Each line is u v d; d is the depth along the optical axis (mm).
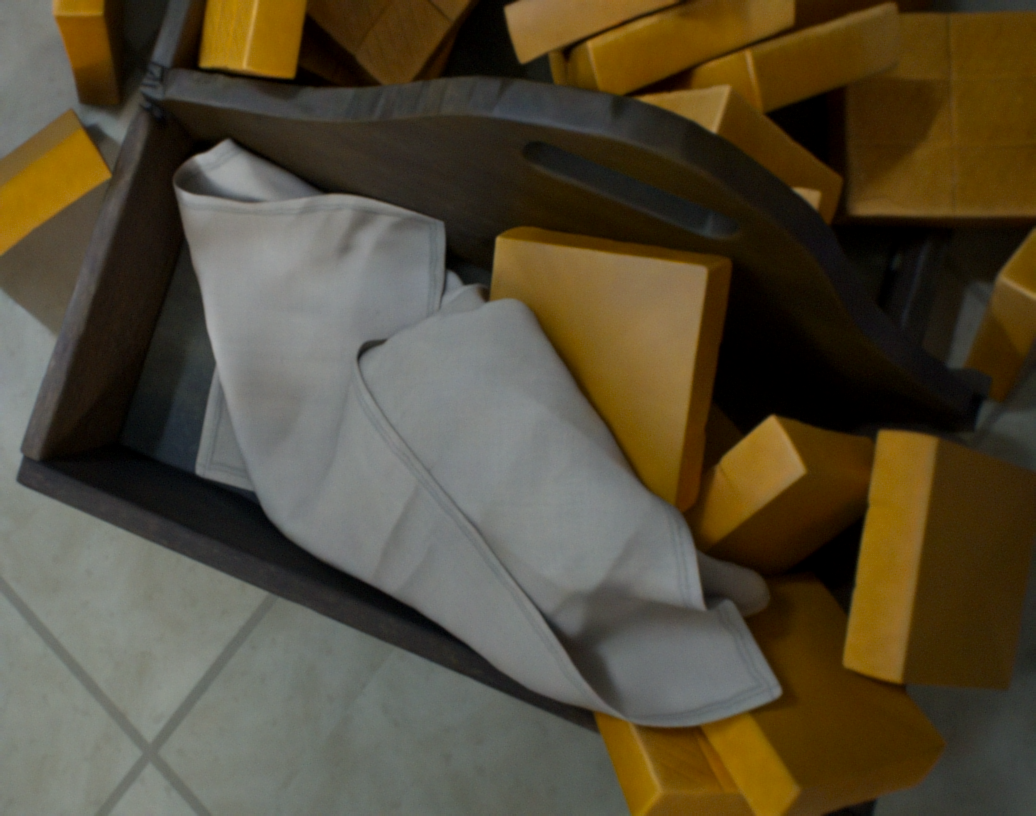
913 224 480
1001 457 510
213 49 454
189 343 501
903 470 396
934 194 466
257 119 434
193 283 504
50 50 535
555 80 504
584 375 397
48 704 504
